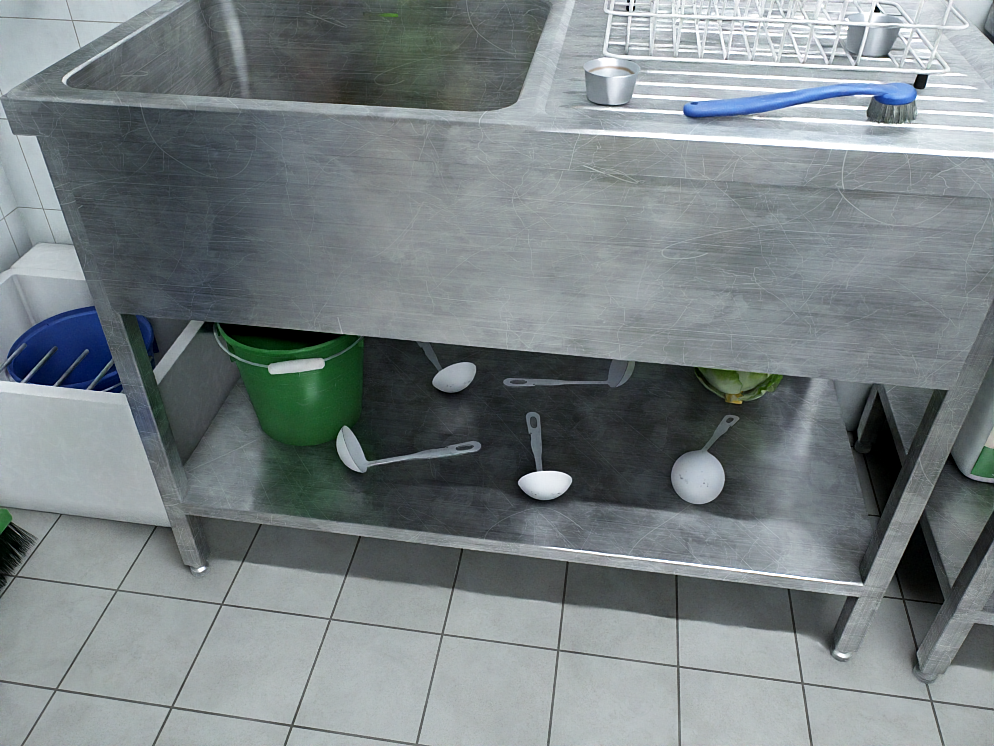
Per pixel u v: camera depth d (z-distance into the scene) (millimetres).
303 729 1324
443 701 1360
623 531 1378
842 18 967
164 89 1260
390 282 1066
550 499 1410
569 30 1202
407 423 1587
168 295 1136
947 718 1336
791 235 943
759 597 1518
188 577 1555
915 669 1391
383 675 1397
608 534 1373
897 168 872
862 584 1295
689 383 1679
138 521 1648
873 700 1360
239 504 1427
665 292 1013
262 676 1396
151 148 1002
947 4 1026
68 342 1763
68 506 1653
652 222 959
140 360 1258
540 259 1012
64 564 1579
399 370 1714
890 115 917
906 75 1053
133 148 1006
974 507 1418
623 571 1564
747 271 978
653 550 1347
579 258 1003
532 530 1380
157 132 981
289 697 1366
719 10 1279
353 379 1501
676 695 1368
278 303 1115
